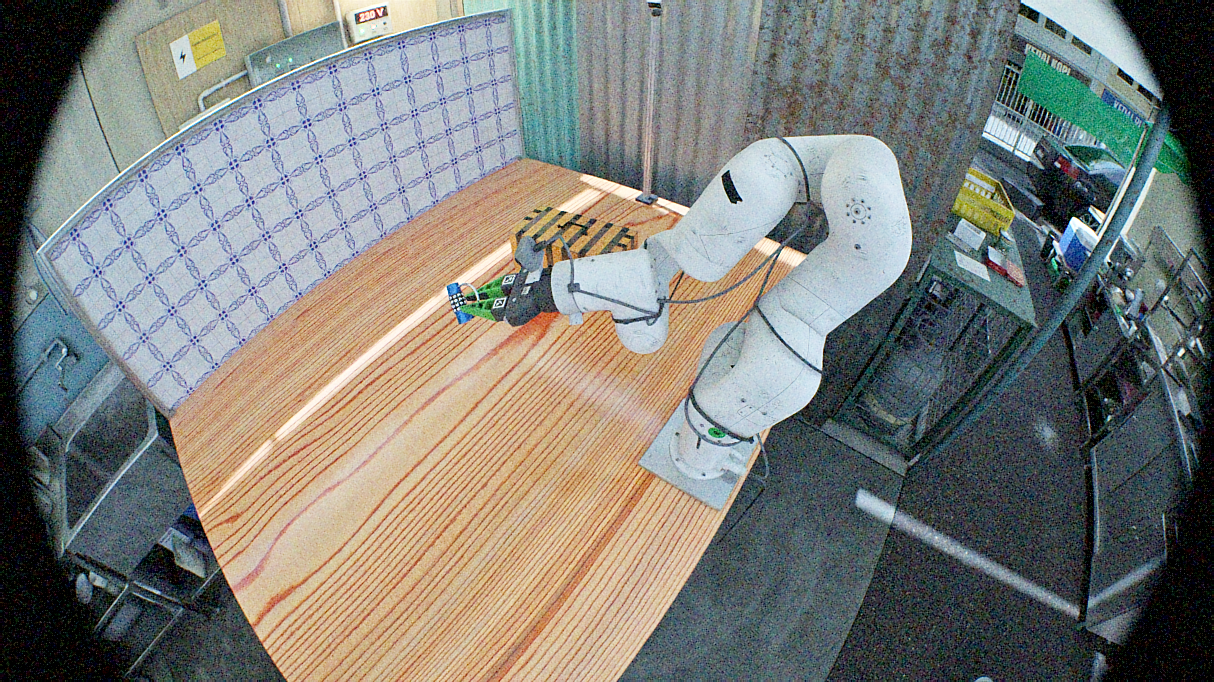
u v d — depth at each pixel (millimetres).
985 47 595
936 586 1220
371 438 789
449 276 1141
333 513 667
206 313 814
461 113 1310
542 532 679
